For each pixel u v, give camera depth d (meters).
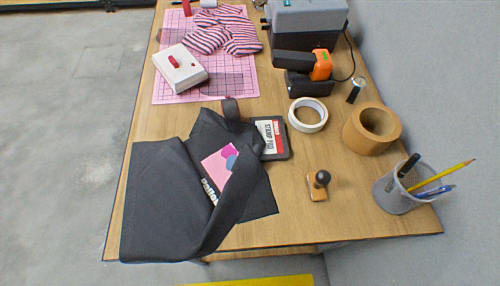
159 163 0.555
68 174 1.504
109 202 1.412
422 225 0.485
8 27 2.286
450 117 0.459
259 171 0.534
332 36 0.695
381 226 0.484
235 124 0.570
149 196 0.515
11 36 2.215
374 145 0.523
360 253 0.855
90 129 1.679
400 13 0.576
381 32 0.654
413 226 0.484
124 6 2.462
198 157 0.564
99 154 1.577
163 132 0.603
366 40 0.729
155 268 1.234
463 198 0.443
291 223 0.488
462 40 0.426
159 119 0.623
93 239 1.307
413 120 0.556
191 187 0.518
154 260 0.456
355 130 0.530
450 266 0.481
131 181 0.533
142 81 0.694
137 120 0.622
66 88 1.879
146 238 0.472
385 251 0.701
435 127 0.496
